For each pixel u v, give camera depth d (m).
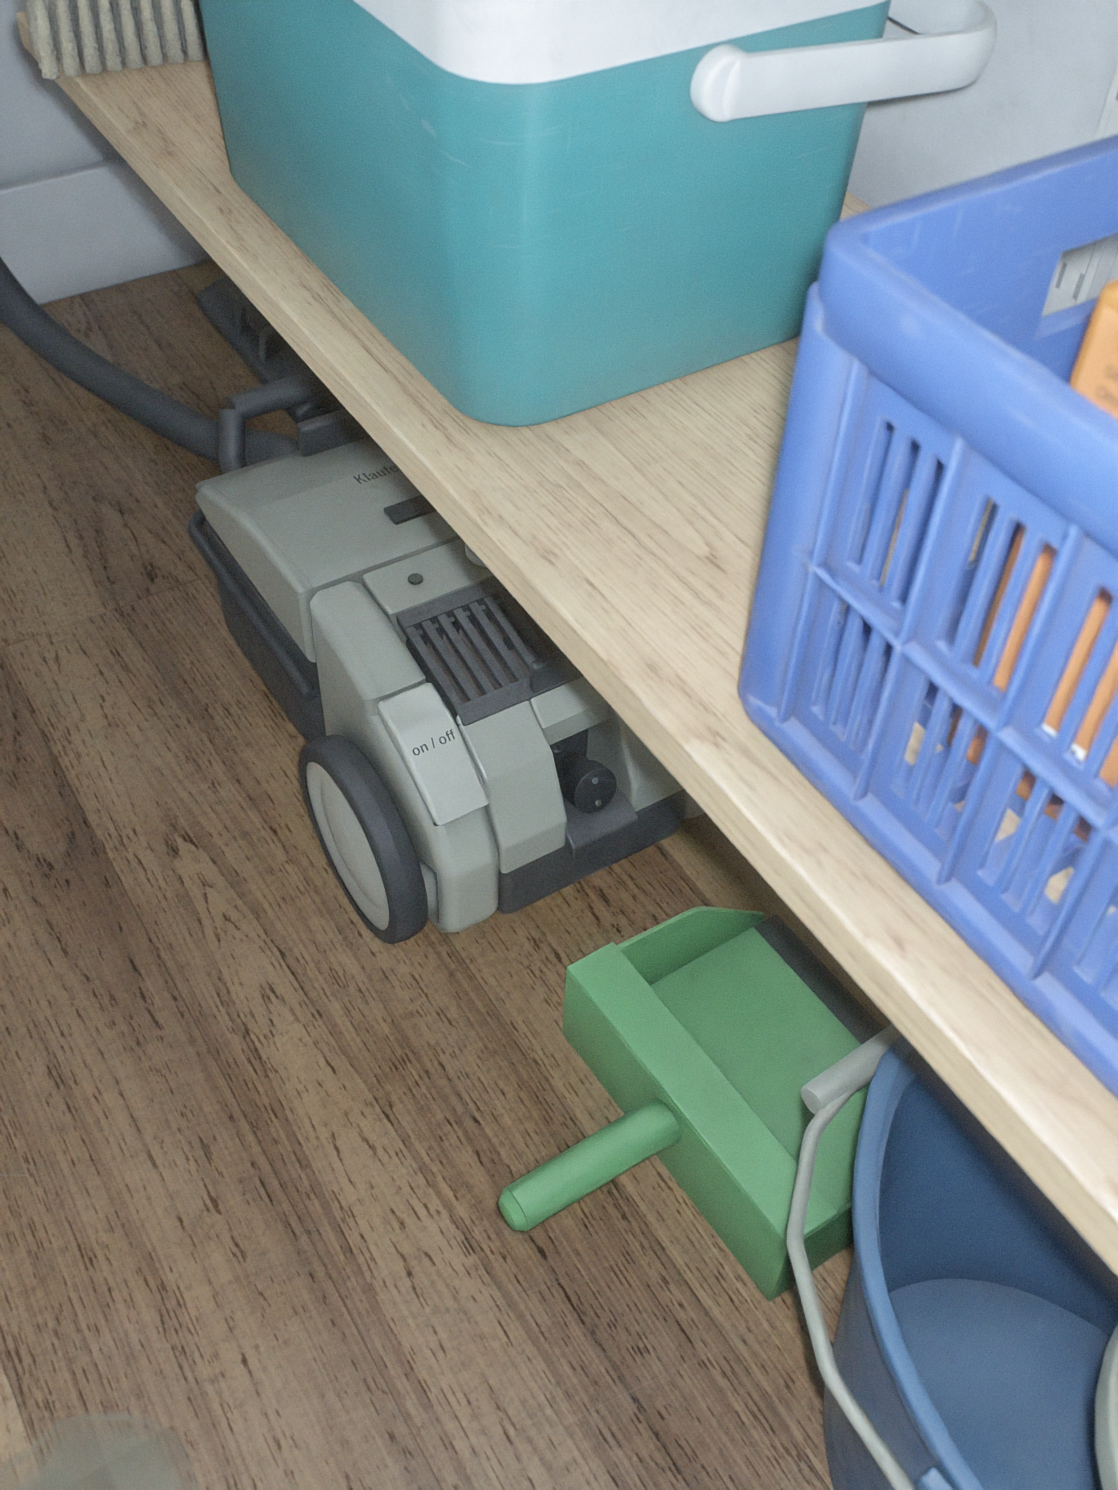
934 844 0.479
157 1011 1.032
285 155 0.736
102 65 0.923
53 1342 0.876
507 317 0.628
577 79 0.558
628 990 0.958
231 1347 0.877
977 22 0.667
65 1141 0.963
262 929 1.083
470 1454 0.841
